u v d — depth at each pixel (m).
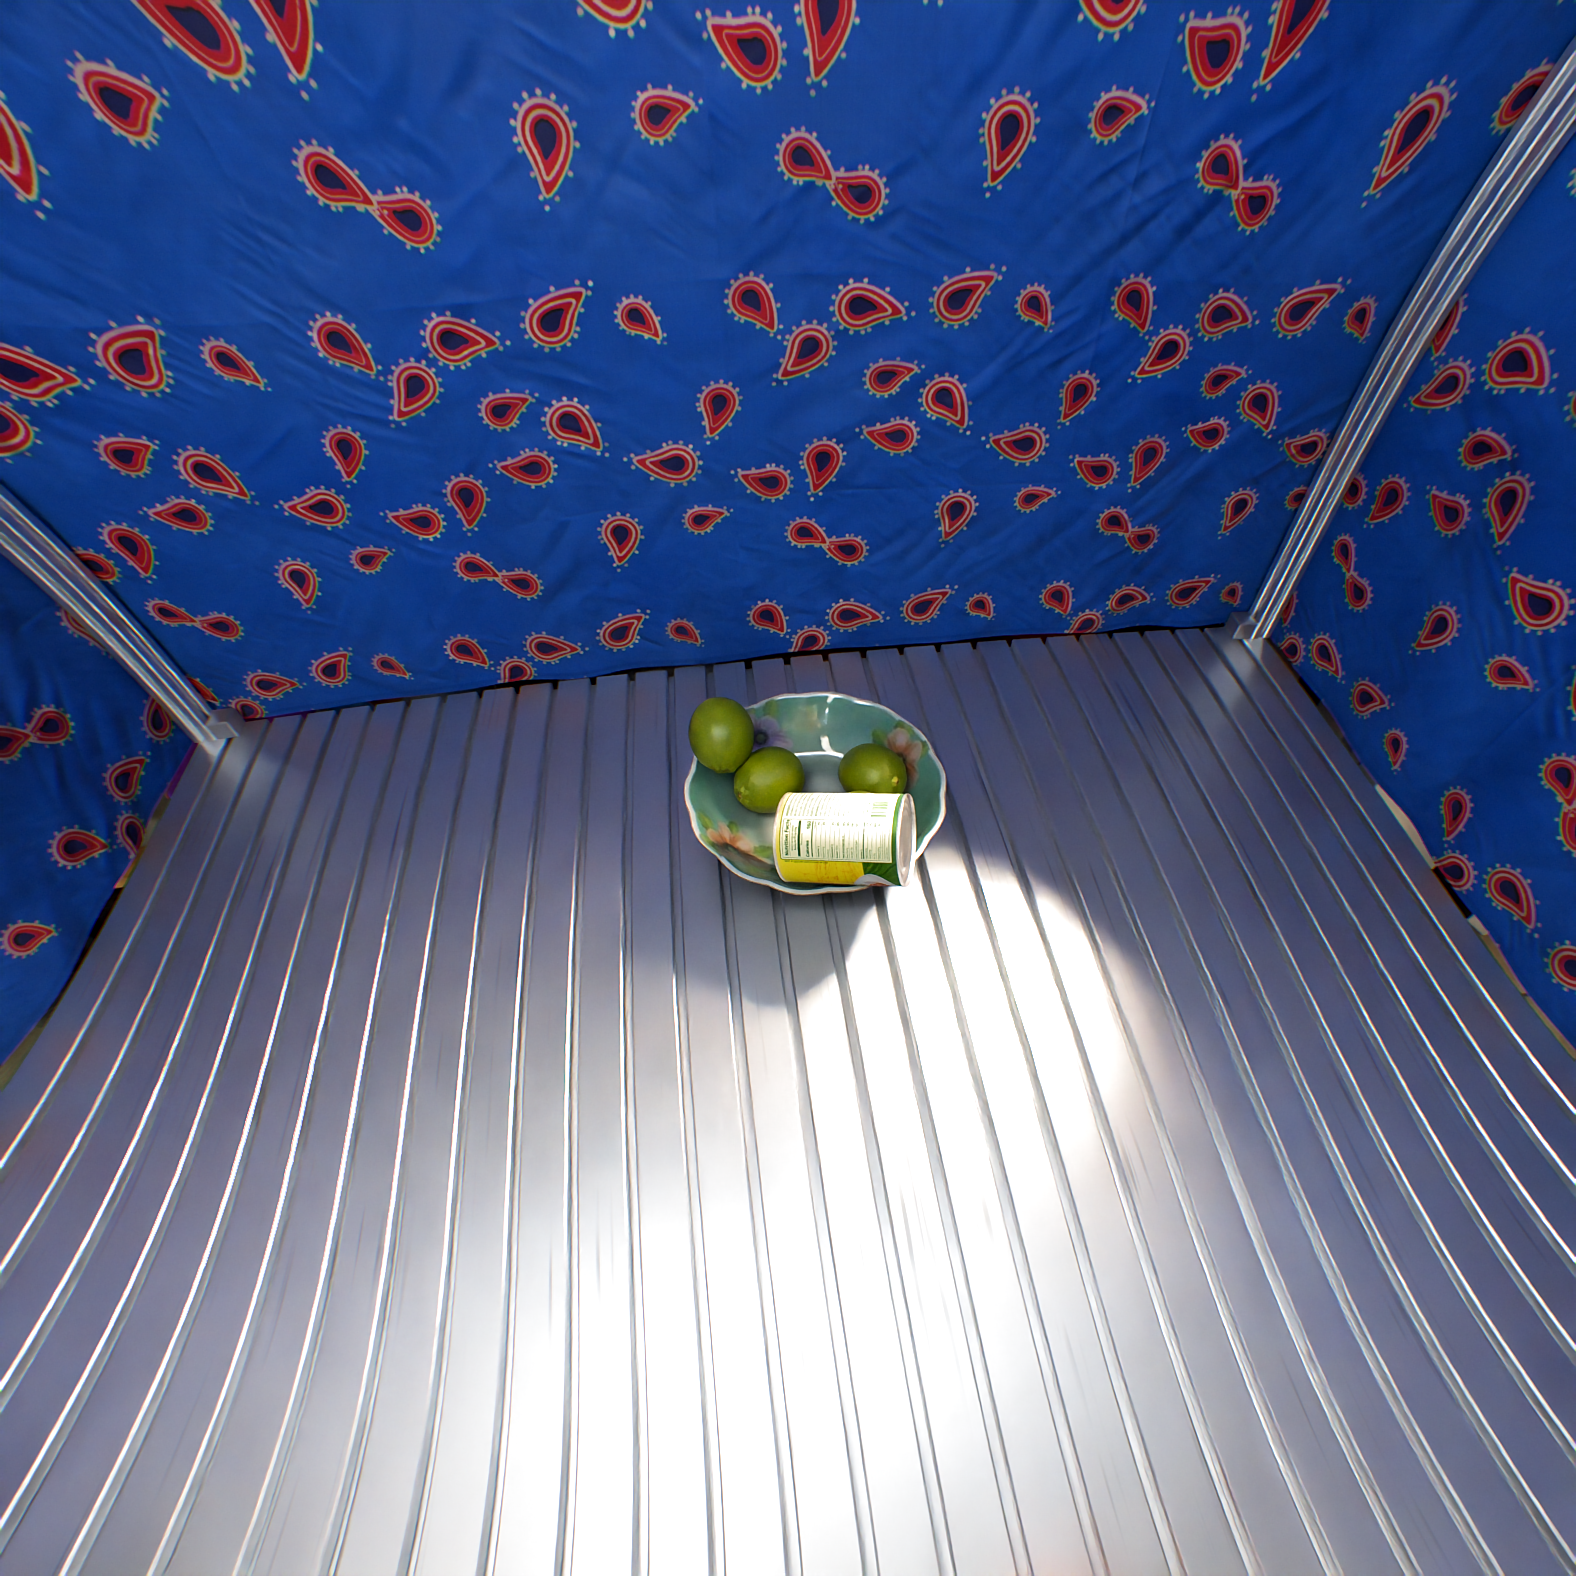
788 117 0.492
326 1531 0.408
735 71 0.466
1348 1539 0.412
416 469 0.657
